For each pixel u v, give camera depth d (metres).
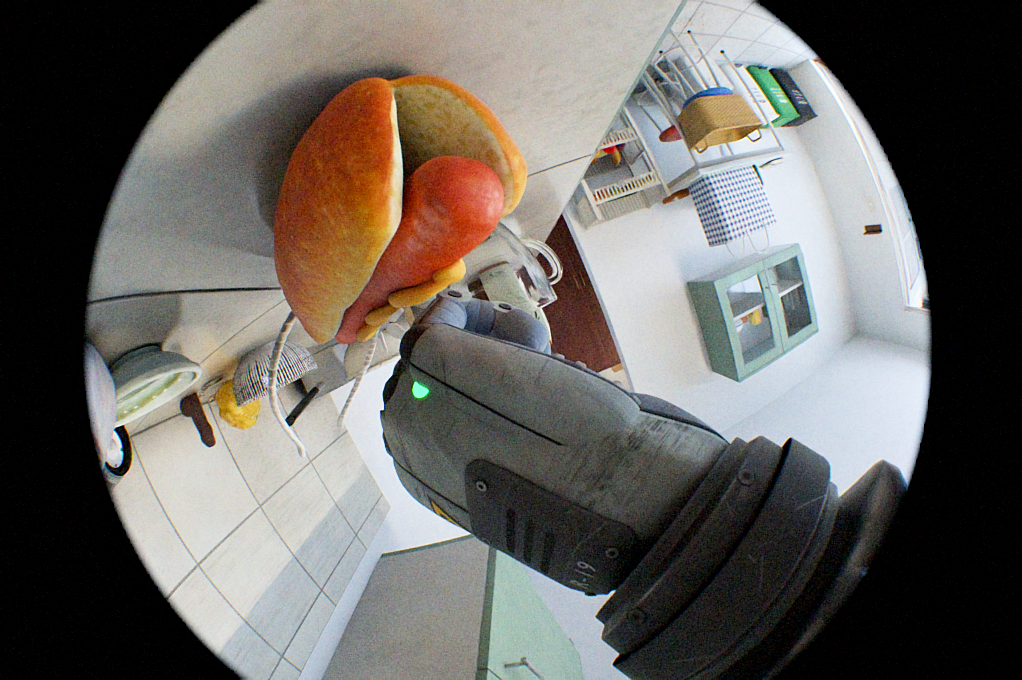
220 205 0.069
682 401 2.044
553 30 0.061
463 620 0.452
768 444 0.054
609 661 0.896
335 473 0.715
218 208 0.070
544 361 0.073
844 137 1.159
